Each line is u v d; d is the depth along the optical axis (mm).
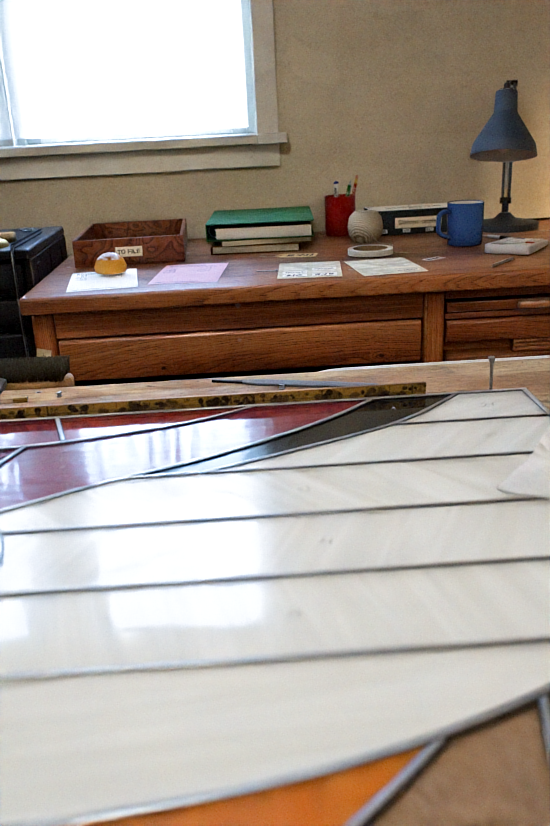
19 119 2181
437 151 2215
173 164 2182
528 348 1684
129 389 1015
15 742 437
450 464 747
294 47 2111
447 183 2245
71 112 2175
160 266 1846
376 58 2129
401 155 2214
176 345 1645
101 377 1661
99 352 1643
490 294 1644
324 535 634
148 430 862
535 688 457
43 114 2163
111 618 542
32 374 1054
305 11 2084
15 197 2205
